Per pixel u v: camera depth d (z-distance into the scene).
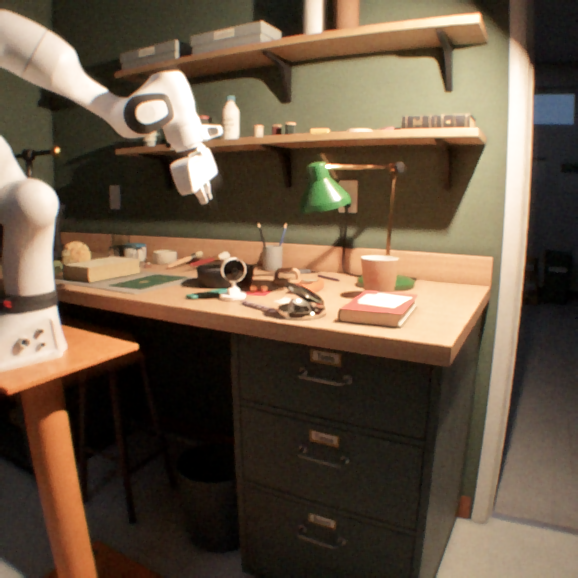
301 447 1.140
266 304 1.224
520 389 2.887
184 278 1.567
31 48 0.834
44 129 2.342
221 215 1.961
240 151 1.869
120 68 2.095
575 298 5.532
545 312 4.861
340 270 1.723
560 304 5.231
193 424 2.243
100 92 1.038
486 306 1.539
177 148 1.083
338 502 1.122
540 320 4.540
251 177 1.866
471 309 1.180
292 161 1.773
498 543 1.538
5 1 2.033
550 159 5.411
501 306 1.503
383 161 1.616
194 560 1.472
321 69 1.658
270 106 1.776
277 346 1.125
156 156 1.945
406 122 1.390
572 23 3.942
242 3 1.754
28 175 1.979
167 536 1.583
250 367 1.172
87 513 1.674
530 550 1.489
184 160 1.062
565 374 3.111
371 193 1.656
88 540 1.151
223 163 1.915
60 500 1.069
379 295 1.181
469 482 1.660
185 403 2.242
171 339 2.210
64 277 1.540
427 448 0.994
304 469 1.151
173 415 2.296
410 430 1.005
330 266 1.738
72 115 2.296
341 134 1.450
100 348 1.069
